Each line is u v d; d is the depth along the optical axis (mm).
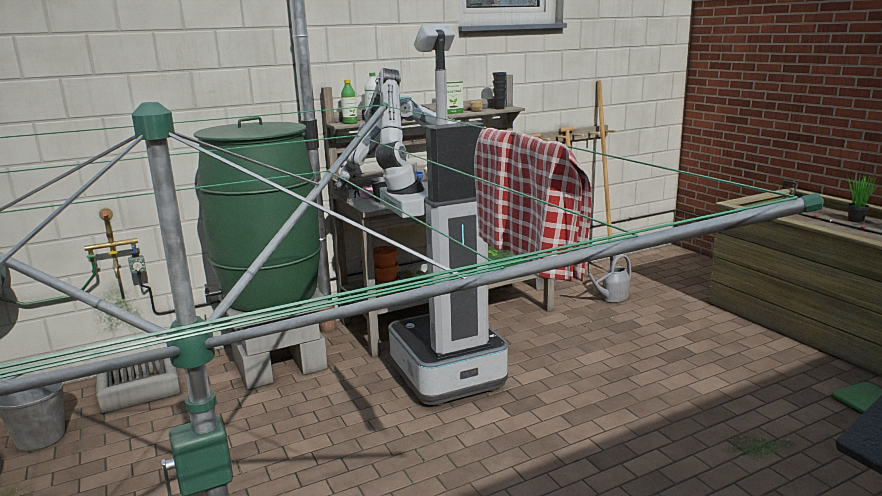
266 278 3189
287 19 3526
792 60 4204
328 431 3012
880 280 3234
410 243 4255
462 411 3133
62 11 3054
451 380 3118
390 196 3034
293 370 3567
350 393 3322
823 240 3464
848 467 2656
